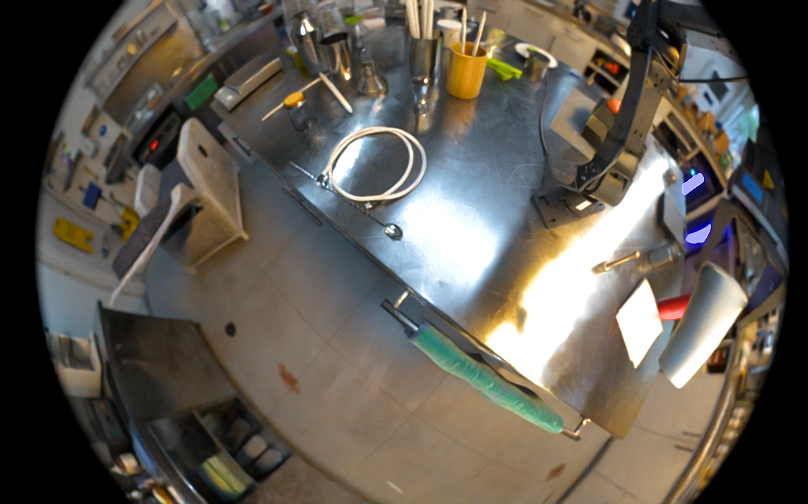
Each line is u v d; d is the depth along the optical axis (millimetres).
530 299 351
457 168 421
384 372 1108
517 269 366
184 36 682
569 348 324
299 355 1127
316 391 1069
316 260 1281
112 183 784
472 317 346
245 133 474
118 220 1002
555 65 537
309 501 585
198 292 1218
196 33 745
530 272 364
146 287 1212
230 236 1223
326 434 991
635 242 376
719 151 518
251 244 1315
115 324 395
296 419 1010
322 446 964
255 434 869
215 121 1296
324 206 403
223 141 1621
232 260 1285
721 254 572
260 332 1157
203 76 924
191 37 757
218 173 1123
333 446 968
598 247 374
